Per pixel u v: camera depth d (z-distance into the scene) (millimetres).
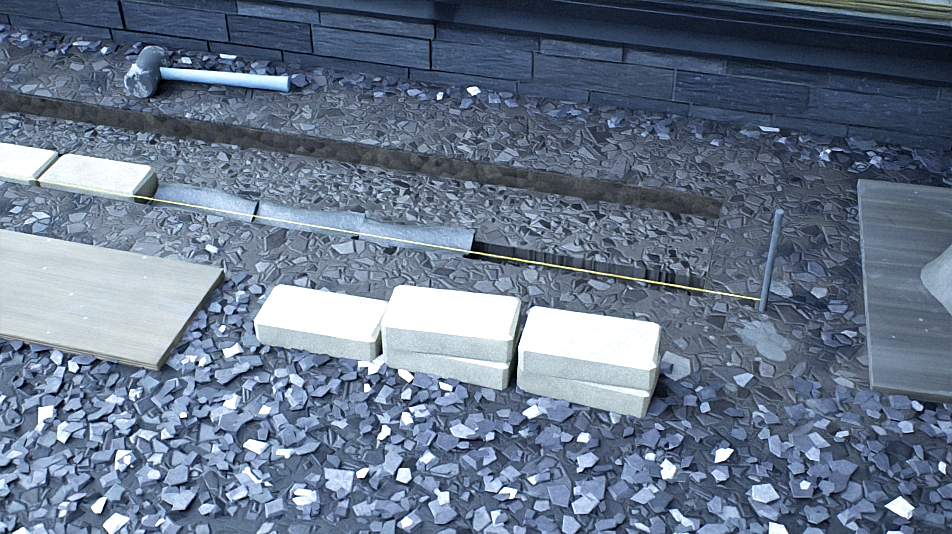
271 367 1845
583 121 2386
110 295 1958
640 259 2118
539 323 1766
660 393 1788
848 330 1891
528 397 1785
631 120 2386
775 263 2025
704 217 2213
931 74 2210
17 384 1817
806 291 1966
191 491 1648
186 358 1855
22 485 1666
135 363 1844
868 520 1596
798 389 1782
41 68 2587
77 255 2042
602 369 1714
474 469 1677
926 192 2148
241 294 1975
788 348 1860
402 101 2456
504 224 2205
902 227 2068
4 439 1735
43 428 1747
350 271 2025
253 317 1928
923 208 2110
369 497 1640
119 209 2176
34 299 1953
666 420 1744
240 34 2584
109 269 2011
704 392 1780
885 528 1585
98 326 1898
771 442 1701
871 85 2251
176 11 2595
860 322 1905
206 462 1694
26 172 2254
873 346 1835
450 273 2017
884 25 2246
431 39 2467
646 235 2173
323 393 1789
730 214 2135
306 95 2481
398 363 1828
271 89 2487
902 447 1696
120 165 2267
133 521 1614
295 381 1810
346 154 2361
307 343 1856
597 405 1759
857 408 1757
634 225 2197
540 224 2203
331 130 2374
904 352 1823
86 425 1750
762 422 1738
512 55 2430
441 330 1761
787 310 1930
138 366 1847
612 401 1744
